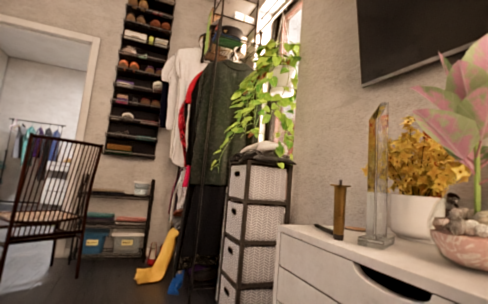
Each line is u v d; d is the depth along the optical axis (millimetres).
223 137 2000
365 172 741
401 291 475
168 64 2466
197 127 1935
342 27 1384
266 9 2511
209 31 2424
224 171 1988
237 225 1496
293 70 1761
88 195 2124
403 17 956
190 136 1995
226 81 2052
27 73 5705
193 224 1858
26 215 2050
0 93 5505
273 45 1687
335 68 1392
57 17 2694
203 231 1923
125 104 2685
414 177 654
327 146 1369
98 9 2840
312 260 568
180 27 3145
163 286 2062
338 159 1283
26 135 5108
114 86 2688
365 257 446
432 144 614
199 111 1954
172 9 3021
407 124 698
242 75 2107
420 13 899
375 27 1066
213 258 1899
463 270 404
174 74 2473
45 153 5352
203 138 1942
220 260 1822
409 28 934
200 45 2615
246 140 2082
